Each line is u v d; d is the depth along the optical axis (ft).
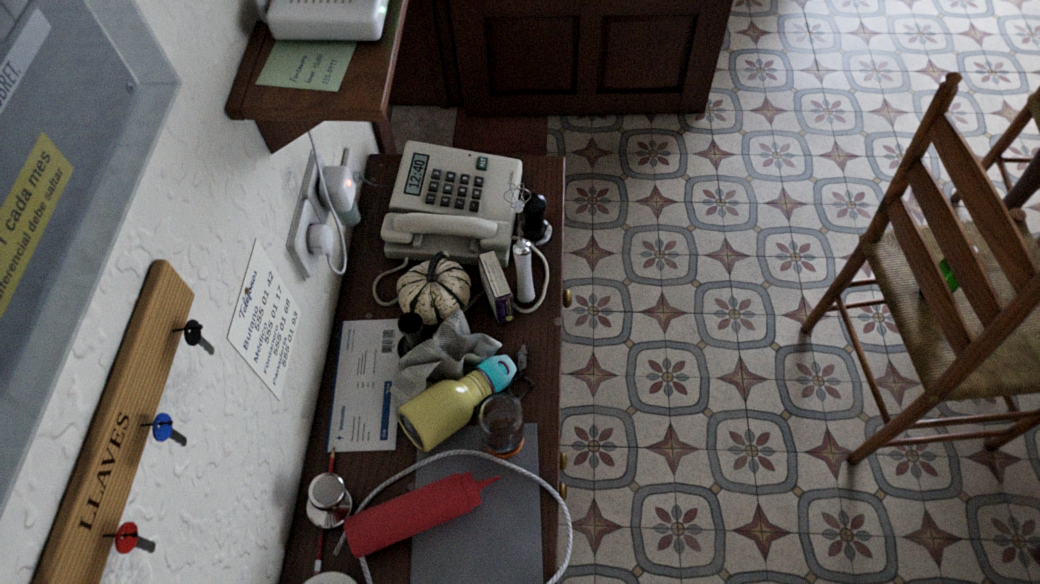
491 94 7.675
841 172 7.417
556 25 6.891
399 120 7.951
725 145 7.647
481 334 3.437
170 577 2.132
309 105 2.394
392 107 8.068
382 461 3.228
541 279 3.714
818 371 6.257
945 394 4.540
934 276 4.360
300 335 3.166
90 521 1.688
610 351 6.405
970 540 5.495
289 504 3.079
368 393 3.399
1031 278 3.527
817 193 7.281
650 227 7.108
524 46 7.107
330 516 3.027
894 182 4.667
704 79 7.448
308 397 3.286
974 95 7.945
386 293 3.691
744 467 5.830
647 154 7.607
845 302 6.611
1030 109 5.990
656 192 7.336
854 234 7.007
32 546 1.564
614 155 7.610
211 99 2.317
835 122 7.783
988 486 5.704
